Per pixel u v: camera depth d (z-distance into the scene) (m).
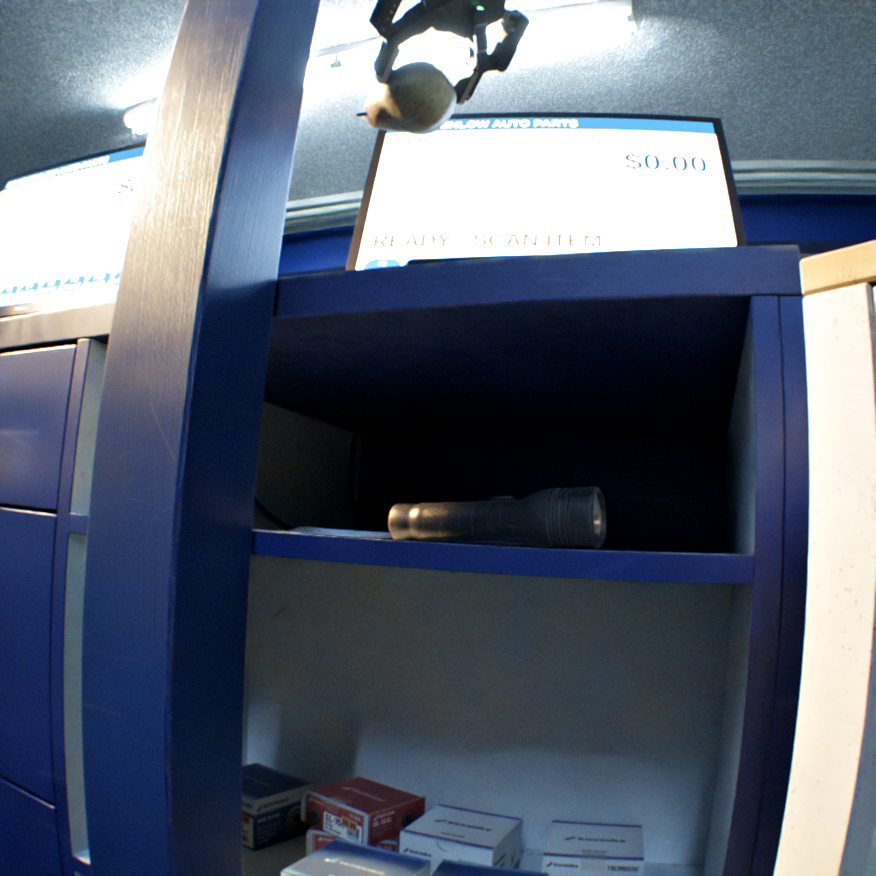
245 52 0.509
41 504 0.634
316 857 0.551
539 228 0.895
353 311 0.544
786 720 0.396
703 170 0.911
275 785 0.728
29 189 1.137
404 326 0.572
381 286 0.539
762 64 2.616
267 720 0.865
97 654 0.463
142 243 0.507
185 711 0.451
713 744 0.688
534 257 0.501
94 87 2.970
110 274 0.961
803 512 0.415
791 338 0.433
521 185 0.934
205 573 0.480
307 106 3.239
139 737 0.440
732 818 0.395
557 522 0.498
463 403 0.876
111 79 2.920
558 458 1.083
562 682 0.754
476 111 3.241
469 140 0.987
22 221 1.094
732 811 0.398
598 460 1.062
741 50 2.552
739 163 3.428
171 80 0.533
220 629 0.493
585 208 0.902
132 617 0.456
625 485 1.043
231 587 0.508
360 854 0.567
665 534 1.012
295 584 0.881
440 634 0.809
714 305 0.473
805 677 0.243
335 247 4.542
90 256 0.993
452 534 0.541
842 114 2.846
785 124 3.029
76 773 0.593
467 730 0.779
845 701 0.227
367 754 0.814
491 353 0.639
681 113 3.086
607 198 0.906
